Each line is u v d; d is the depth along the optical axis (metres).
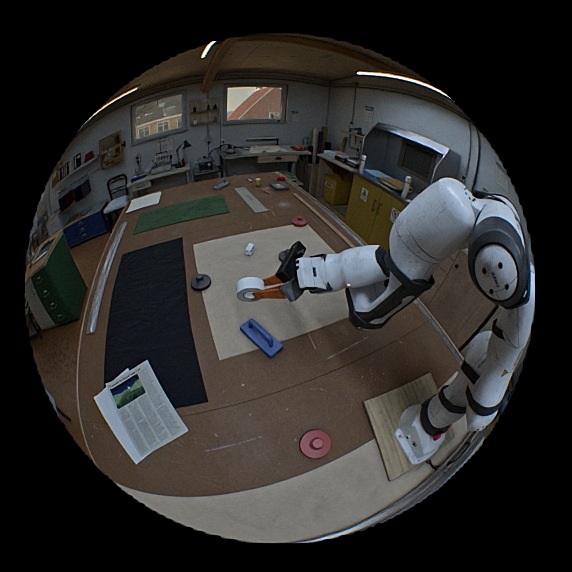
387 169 2.506
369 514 0.304
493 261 0.141
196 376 0.650
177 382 0.626
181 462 0.441
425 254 0.291
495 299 0.159
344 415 0.581
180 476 0.404
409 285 0.334
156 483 0.359
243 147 3.266
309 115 3.234
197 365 0.678
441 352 0.726
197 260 1.051
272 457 0.488
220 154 2.987
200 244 1.147
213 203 1.515
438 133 1.549
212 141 3.072
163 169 2.757
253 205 1.494
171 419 0.534
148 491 0.319
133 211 1.494
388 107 2.022
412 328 0.816
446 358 0.704
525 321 0.129
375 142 2.259
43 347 1.291
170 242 1.160
